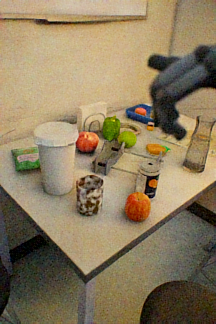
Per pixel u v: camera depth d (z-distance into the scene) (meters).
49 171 0.810
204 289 0.911
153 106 0.272
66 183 0.842
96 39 1.276
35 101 1.189
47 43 1.117
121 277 1.458
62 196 0.854
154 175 0.792
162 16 1.520
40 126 0.805
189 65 0.242
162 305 0.852
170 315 0.825
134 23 1.398
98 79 1.387
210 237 1.745
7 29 0.988
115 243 0.698
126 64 1.481
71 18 1.064
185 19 1.550
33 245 1.560
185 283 0.929
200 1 1.459
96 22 1.238
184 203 0.856
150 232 0.763
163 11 1.509
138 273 1.485
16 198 0.835
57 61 1.183
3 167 0.983
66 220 0.762
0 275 0.918
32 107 1.191
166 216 0.799
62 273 1.462
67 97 1.299
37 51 1.101
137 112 1.446
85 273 0.617
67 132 0.778
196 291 0.900
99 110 1.256
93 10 1.187
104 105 1.264
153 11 1.456
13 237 1.434
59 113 1.306
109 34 1.317
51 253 1.573
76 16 1.139
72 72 1.260
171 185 0.936
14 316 1.000
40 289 1.375
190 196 0.887
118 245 0.693
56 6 1.066
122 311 1.297
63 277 1.441
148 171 0.790
